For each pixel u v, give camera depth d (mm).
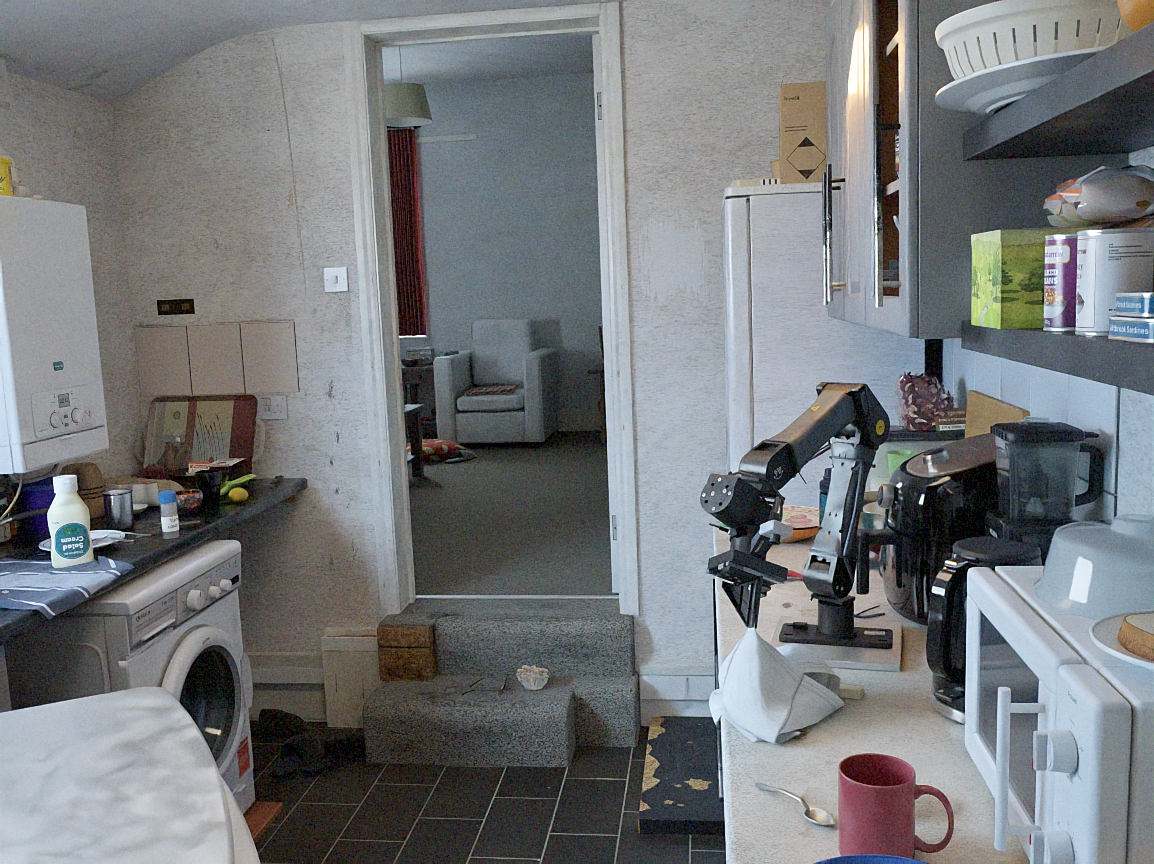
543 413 7331
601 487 5847
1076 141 1329
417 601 3805
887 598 1947
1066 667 953
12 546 2750
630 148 3353
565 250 8049
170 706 1450
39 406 2651
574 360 8159
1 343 2545
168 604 2580
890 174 1897
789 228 2645
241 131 3499
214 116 3505
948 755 1341
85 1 2819
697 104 3308
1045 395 1868
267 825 3004
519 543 4622
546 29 3444
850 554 1716
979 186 1522
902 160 1556
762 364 2700
